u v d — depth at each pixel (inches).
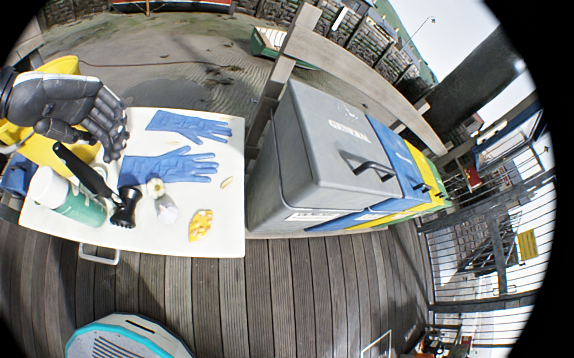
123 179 12.19
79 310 14.67
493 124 14.60
